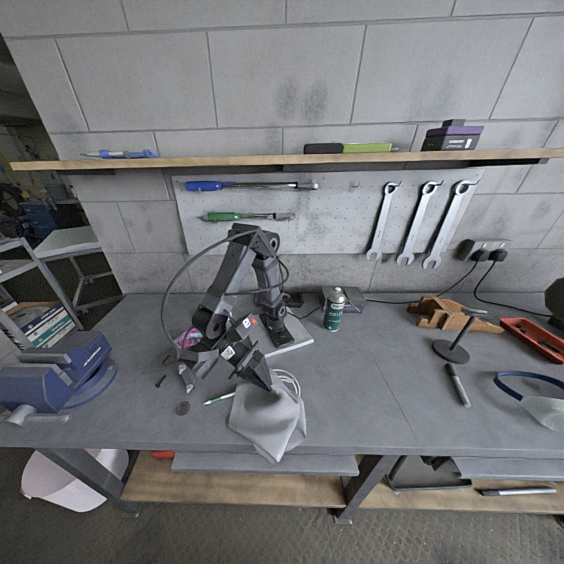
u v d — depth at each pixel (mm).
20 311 1861
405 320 840
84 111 676
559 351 678
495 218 824
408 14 551
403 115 662
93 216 858
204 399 577
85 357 565
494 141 692
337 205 793
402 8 546
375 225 830
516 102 639
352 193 770
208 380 627
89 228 2584
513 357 675
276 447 459
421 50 585
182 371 559
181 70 619
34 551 908
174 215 848
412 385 599
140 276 1009
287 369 654
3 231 4806
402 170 726
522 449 464
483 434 490
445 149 567
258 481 923
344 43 582
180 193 784
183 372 561
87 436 504
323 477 930
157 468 970
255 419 521
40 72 628
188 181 731
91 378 641
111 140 716
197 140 710
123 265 978
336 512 986
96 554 898
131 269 989
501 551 882
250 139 705
